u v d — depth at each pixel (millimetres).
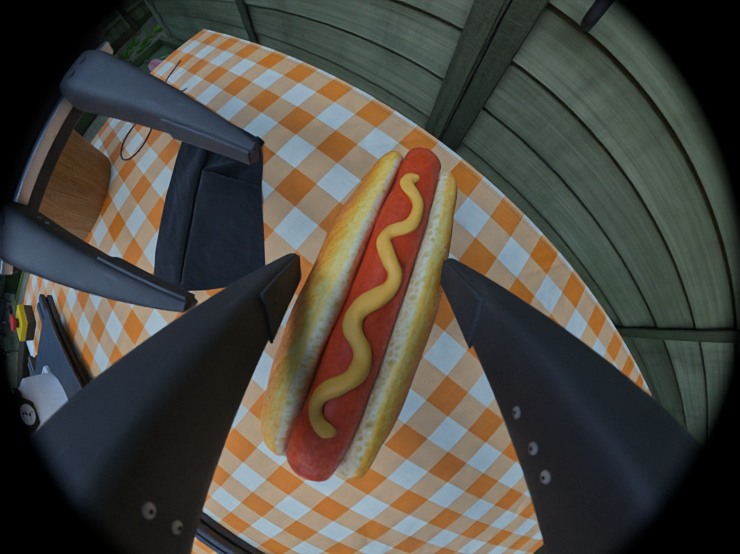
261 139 313
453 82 345
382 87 482
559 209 423
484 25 212
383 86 477
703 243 160
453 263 94
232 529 260
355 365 75
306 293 95
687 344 274
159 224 301
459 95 366
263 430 74
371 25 332
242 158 79
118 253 294
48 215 178
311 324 85
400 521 277
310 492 278
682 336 267
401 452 289
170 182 306
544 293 315
